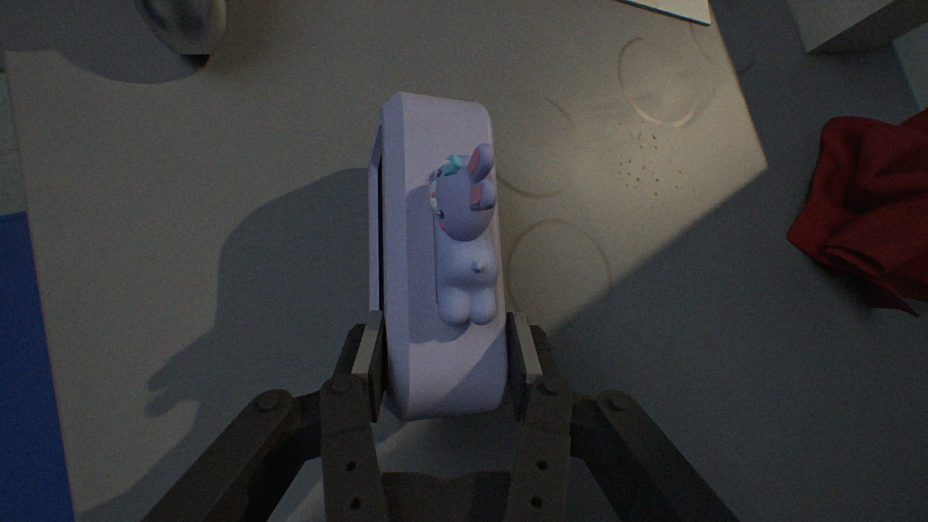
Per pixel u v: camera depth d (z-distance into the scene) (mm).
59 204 180
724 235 309
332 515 82
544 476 91
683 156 311
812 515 285
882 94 421
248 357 192
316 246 211
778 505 277
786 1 395
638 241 281
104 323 177
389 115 159
